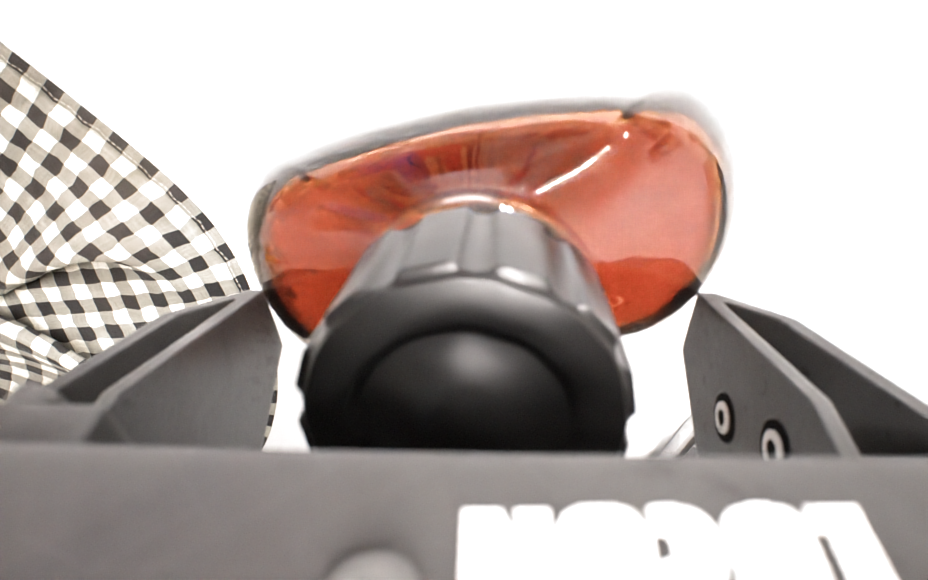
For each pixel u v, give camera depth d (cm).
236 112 24.8
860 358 28.9
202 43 23.7
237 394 9.0
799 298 27.6
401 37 23.3
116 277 28.2
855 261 26.8
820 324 28.2
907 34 22.7
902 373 29.2
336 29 23.3
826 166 25.0
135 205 26.1
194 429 7.8
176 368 7.4
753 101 23.9
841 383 7.9
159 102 24.7
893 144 24.5
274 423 31.9
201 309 9.1
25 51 24.0
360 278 5.0
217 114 24.9
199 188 26.3
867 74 23.3
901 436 7.4
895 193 25.3
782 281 27.3
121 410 6.3
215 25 23.4
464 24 23.1
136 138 25.4
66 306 29.0
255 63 23.9
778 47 23.0
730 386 8.3
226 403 8.7
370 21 23.1
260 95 24.5
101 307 29.0
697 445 9.7
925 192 25.3
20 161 25.9
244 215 26.8
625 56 23.4
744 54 23.2
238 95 24.5
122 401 6.3
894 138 24.4
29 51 24.0
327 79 24.1
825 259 26.8
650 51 23.3
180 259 27.1
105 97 24.7
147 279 28.1
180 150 25.6
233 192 26.3
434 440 5.0
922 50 22.9
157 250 26.3
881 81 23.4
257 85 24.3
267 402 10.2
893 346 28.6
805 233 26.3
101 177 25.9
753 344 7.5
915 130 24.2
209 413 8.2
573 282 5.2
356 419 5.2
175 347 7.5
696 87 23.8
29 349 27.8
